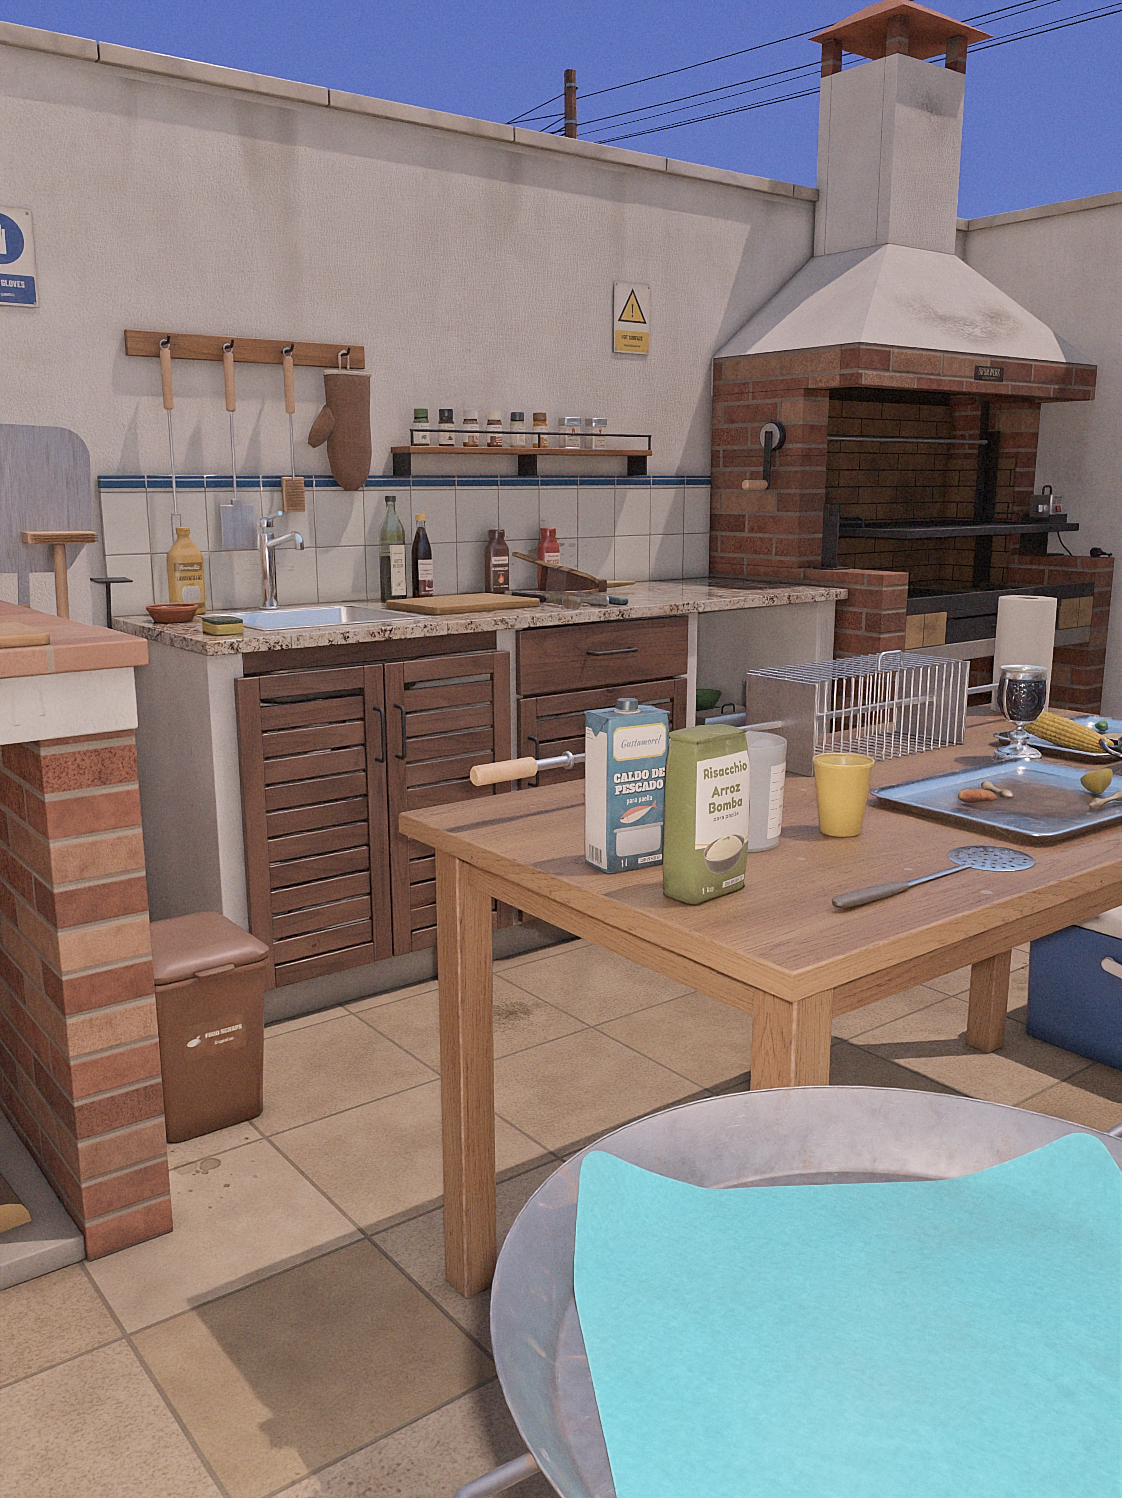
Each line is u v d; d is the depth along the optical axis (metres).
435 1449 1.597
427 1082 2.572
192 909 2.869
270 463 3.234
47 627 1.957
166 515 3.070
